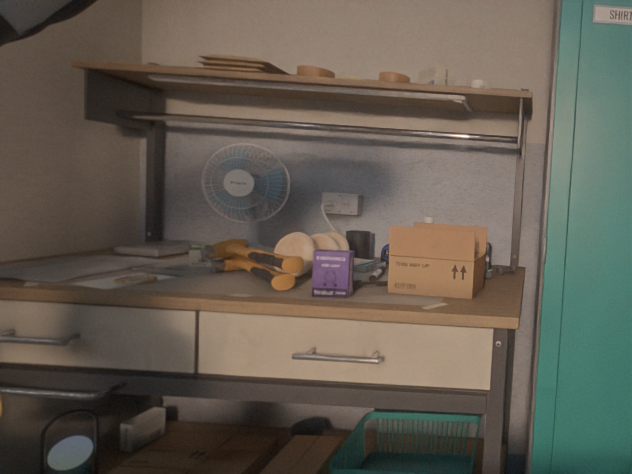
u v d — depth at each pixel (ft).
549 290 3.169
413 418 4.253
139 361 2.689
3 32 1.158
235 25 4.476
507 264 4.654
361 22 4.491
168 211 4.573
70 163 3.862
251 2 4.465
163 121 4.520
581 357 3.203
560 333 3.195
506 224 4.629
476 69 4.534
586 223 3.147
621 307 3.186
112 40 4.167
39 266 3.099
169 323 2.678
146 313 2.672
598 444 3.242
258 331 2.688
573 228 3.148
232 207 3.872
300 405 4.710
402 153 4.572
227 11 4.467
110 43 4.150
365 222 4.608
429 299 2.989
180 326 2.680
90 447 3.537
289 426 4.721
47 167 3.682
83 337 2.675
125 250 3.825
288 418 4.716
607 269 3.168
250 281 3.174
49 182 3.705
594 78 3.090
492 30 4.513
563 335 3.191
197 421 4.705
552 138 3.116
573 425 3.231
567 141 3.110
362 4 4.481
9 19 1.154
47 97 3.649
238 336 2.688
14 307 2.659
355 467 3.891
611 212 3.145
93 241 4.108
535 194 4.615
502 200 4.614
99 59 4.057
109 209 4.244
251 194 3.891
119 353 2.684
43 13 1.221
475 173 4.594
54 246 3.775
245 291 2.886
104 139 4.151
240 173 3.850
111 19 4.145
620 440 3.242
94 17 3.988
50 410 3.827
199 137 4.535
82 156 3.960
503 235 4.635
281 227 4.599
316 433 4.271
